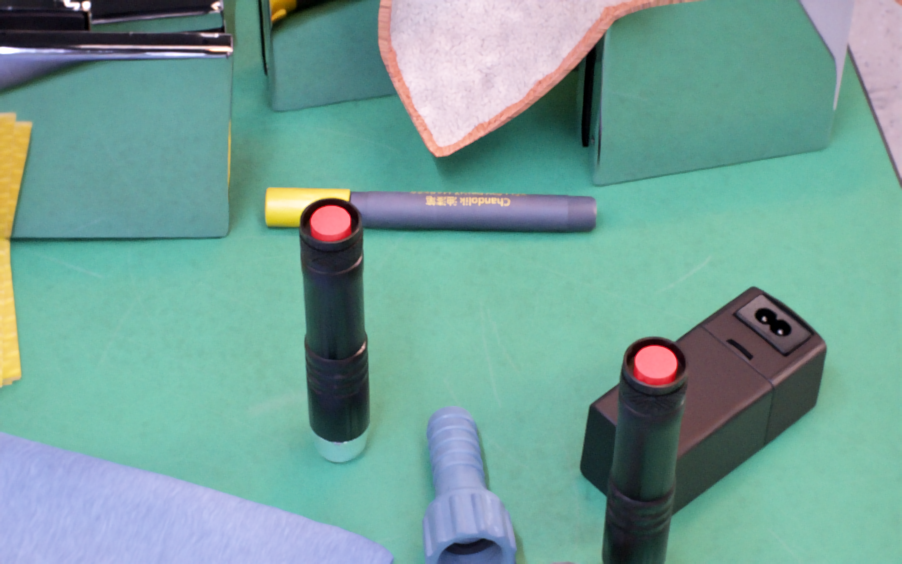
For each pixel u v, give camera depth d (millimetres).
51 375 944
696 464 881
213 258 985
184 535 877
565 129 1036
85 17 939
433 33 981
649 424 790
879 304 969
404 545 890
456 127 980
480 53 980
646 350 786
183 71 918
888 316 965
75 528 881
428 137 979
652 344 792
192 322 962
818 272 981
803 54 978
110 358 950
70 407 933
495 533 855
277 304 969
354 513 899
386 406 934
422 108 979
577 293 973
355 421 895
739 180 1016
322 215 826
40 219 974
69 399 936
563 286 975
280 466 914
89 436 924
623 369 783
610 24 932
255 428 926
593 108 986
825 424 928
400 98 1049
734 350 898
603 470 896
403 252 988
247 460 916
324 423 895
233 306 968
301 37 1010
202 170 960
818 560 885
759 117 1001
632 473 813
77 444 921
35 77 914
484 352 952
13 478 891
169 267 982
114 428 926
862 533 894
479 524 853
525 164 1022
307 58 1020
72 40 909
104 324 961
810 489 907
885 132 2089
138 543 877
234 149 1027
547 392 938
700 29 954
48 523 883
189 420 929
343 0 1000
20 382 941
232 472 912
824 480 910
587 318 964
